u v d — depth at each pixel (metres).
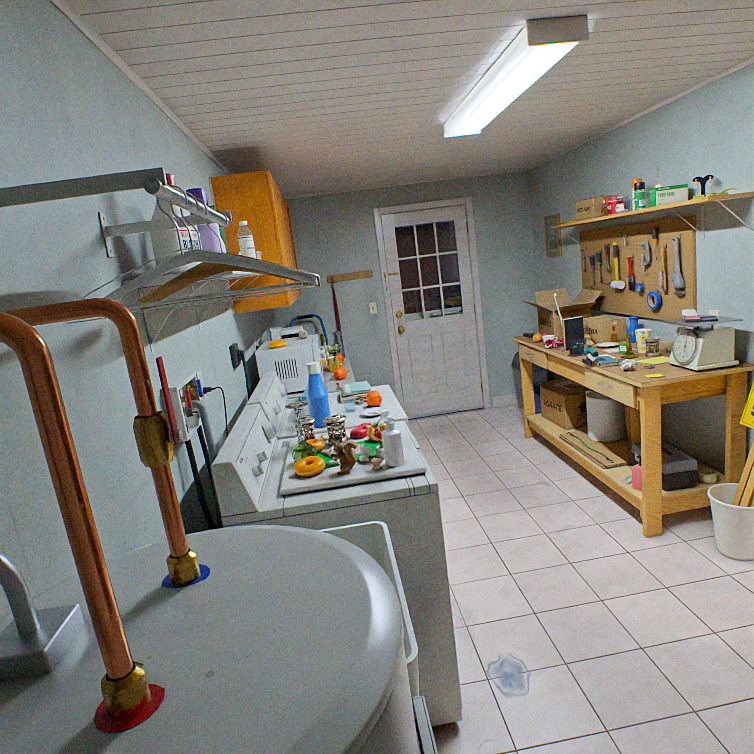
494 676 1.993
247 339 3.272
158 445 0.604
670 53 2.151
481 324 5.219
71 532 0.415
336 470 1.743
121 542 1.153
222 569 0.665
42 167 1.041
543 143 3.821
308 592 0.596
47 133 1.079
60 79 1.172
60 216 1.089
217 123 2.334
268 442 2.047
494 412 5.236
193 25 1.420
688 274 2.967
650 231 3.253
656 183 3.160
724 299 2.750
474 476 3.811
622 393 2.763
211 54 1.620
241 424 1.902
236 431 1.821
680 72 2.438
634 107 3.037
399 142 3.201
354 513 1.595
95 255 1.235
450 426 4.988
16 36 1.002
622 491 2.986
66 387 1.017
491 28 1.698
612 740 1.668
